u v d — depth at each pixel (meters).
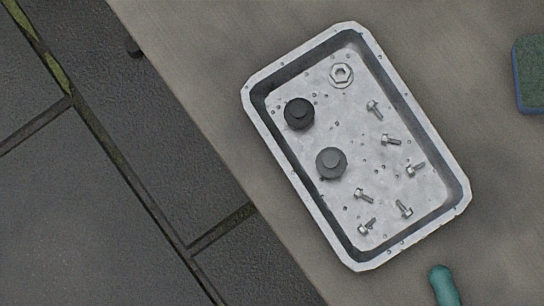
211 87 1.113
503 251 1.065
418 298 1.062
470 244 1.068
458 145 1.087
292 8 1.123
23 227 1.878
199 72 1.117
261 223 1.854
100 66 1.922
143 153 1.889
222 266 1.845
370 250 1.071
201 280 1.848
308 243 1.079
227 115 1.107
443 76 1.100
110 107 1.907
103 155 1.892
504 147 1.083
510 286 1.059
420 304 1.061
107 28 1.933
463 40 1.105
